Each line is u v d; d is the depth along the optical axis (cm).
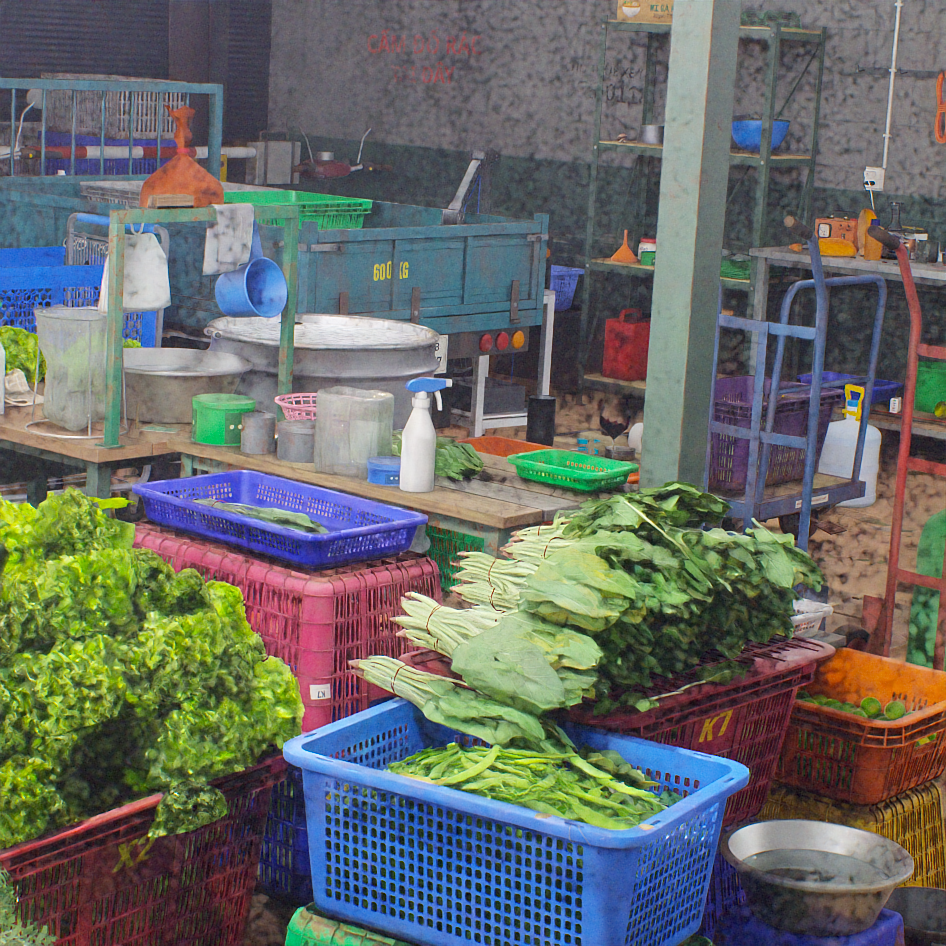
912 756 415.9
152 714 363.6
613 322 1039.5
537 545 374.6
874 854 380.0
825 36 986.6
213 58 2964.3
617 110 1067.4
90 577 366.1
